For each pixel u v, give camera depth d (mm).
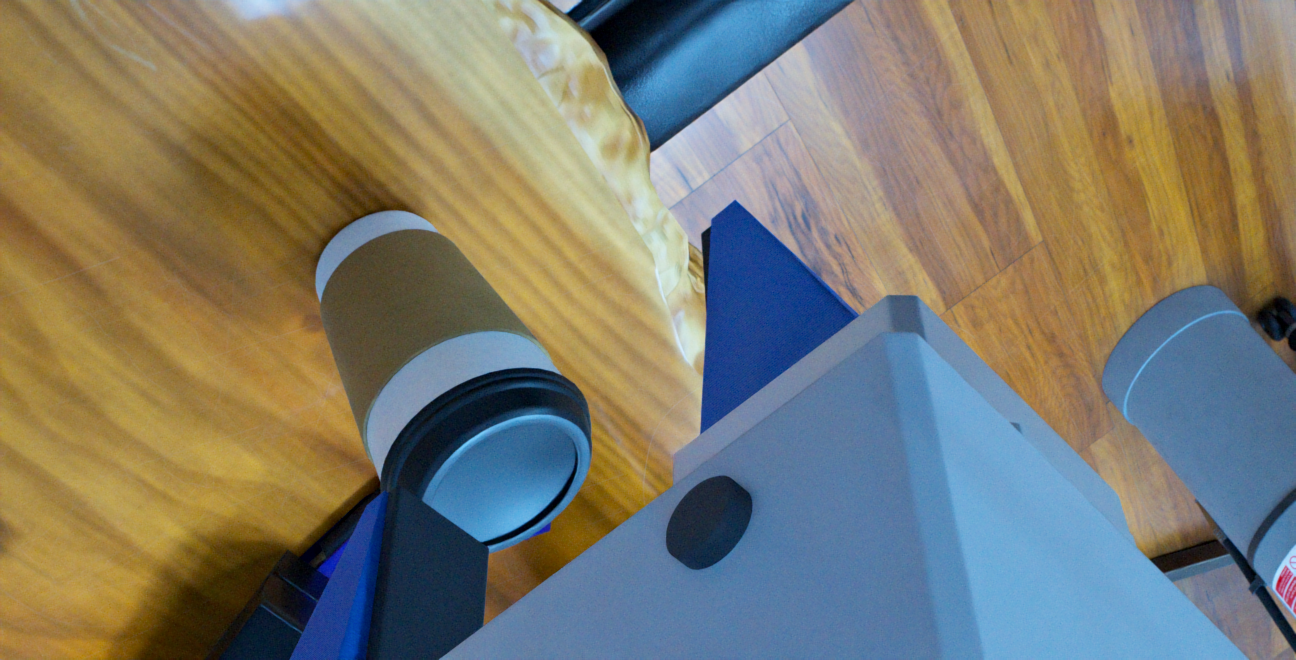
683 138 1647
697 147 1664
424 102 521
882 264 1927
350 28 488
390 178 538
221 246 528
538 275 600
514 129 545
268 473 616
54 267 505
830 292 139
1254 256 2256
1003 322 2117
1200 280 2242
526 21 516
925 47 1691
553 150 559
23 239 492
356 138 520
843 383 106
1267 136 2059
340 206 537
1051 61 1787
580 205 583
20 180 477
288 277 550
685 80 663
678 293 643
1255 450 2121
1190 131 1985
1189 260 2194
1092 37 1785
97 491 584
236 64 480
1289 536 2083
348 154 523
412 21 496
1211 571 2970
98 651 647
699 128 1645
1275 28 1904
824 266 1886
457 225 566
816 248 1857
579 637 114
